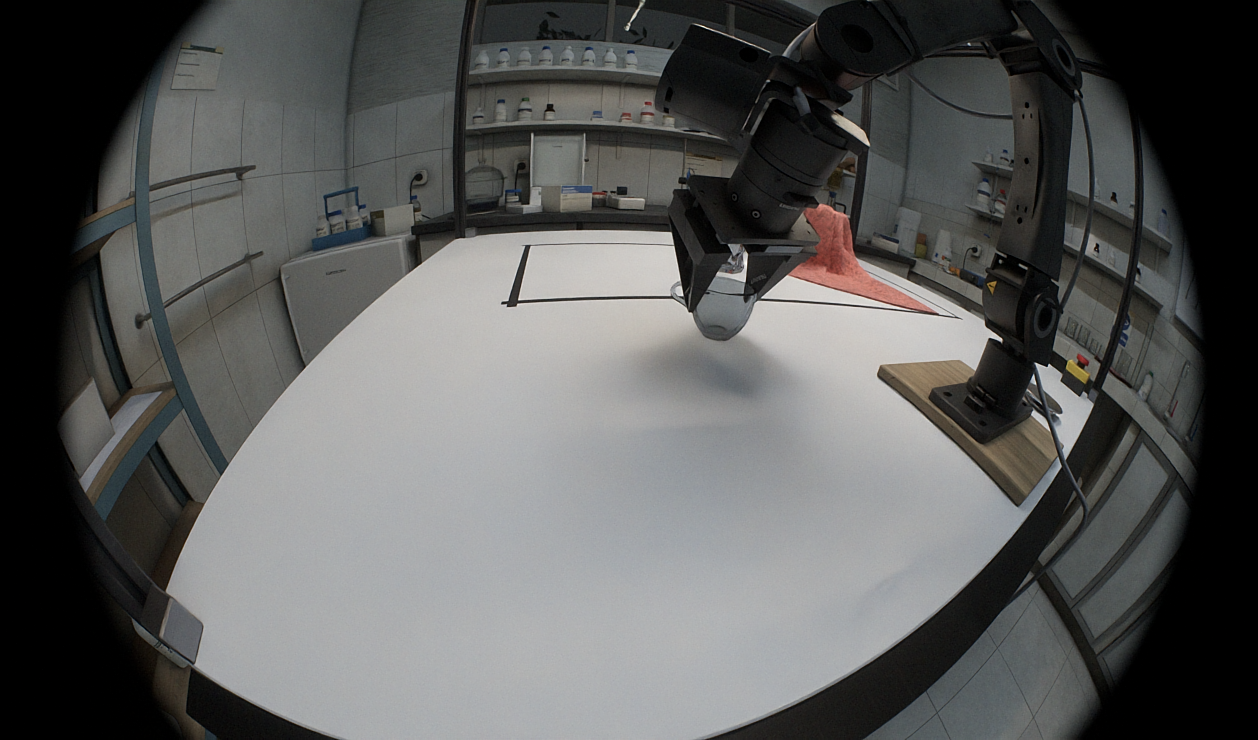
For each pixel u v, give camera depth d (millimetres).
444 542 141
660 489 183
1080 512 498
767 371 301
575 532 156
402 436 200
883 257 1371
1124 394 334
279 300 872
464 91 677
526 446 204
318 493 147
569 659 103
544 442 209
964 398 237
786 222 236
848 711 78
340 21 603
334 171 1089
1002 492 162
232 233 551
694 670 101
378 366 273
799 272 690
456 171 798
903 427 236
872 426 236
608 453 204
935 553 134
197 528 89
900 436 226
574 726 80
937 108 1259
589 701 89
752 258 331
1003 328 207
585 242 807
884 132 1579
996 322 214
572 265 593
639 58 1242
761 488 184
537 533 153
